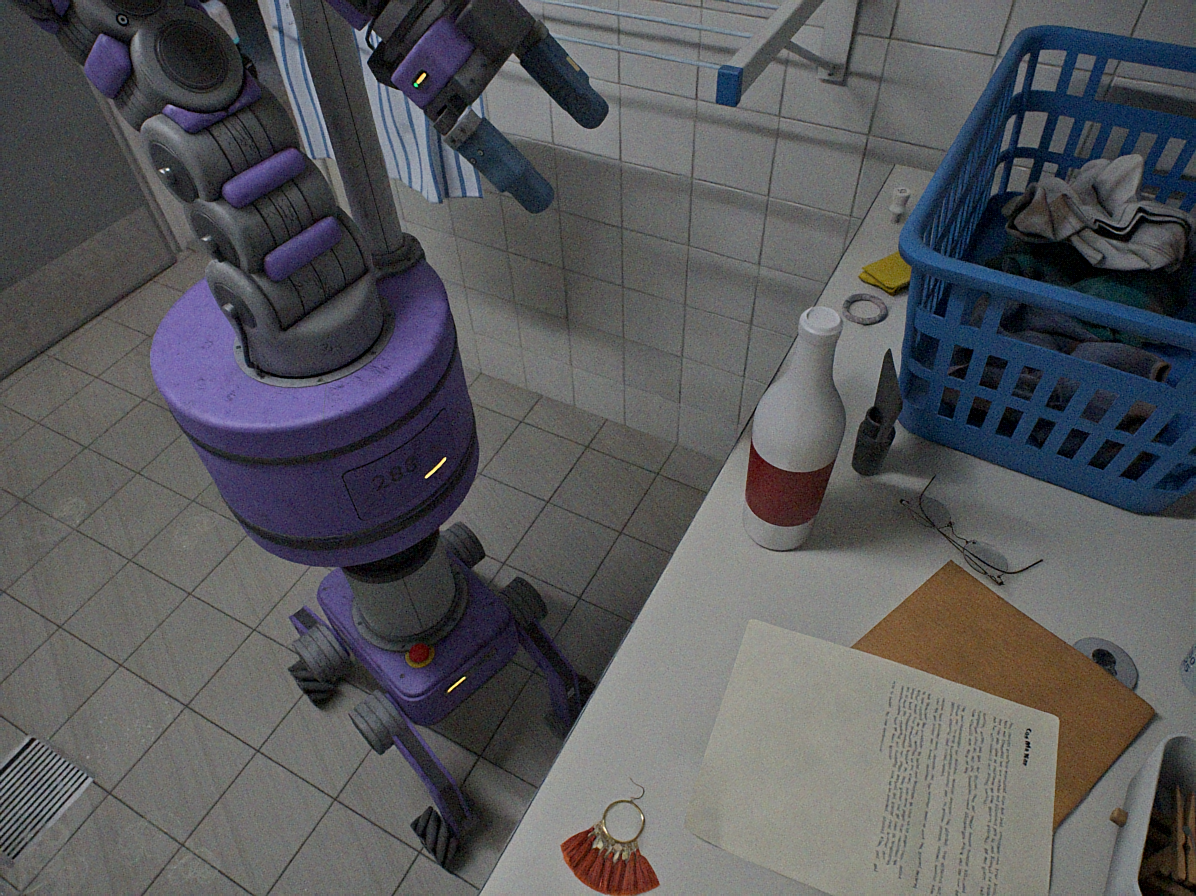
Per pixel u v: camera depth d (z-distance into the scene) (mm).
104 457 2236
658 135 1560
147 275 2725
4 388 2435
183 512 2098
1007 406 905
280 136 795
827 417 727
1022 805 689
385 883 1511
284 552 1040
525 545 1982
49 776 1670
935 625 799
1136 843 610
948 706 746
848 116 1361
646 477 2100
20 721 1751
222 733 1712
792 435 734
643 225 1724
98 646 1859
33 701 1780
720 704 762
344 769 1651
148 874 1540
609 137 1616
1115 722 727
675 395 2037
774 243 1597
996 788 698
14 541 2064
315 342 865
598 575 1918
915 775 706
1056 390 932
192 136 743
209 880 1529
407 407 917
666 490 2070
